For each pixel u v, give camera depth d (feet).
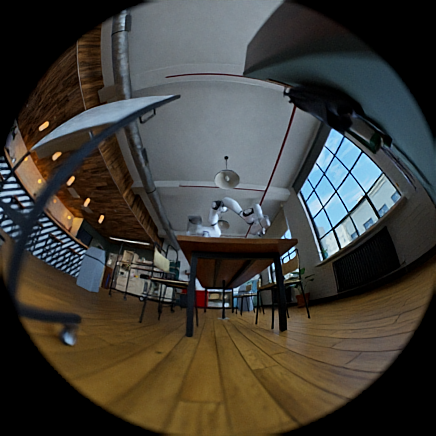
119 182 9.564
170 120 7.526
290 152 9.347
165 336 2.011
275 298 11.900
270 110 6.857
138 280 15.756
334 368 0.363
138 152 7.559
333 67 0.334
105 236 17.935
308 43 0.275
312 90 1.427
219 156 10.123
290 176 11.330
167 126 7.875
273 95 5.948
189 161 10.470
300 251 9.829
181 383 0.544
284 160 10.034
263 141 8.866
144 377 0.482
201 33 2.605
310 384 0.311
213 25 2.122
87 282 4.421
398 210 2.107
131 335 1.486
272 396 0.319
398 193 2.128
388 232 2.523
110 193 9.882
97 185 8.923
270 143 8.939
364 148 3.596
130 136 6.417
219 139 8.929
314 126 7.135
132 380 0.365
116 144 8.057
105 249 18.640
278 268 3.422
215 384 0.586
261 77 2.371
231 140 8.975
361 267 3.864
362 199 4.383
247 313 8.433
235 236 18.337
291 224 11.741
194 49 3.559
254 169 11.028
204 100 6.538
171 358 1.065
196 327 3.446
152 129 7.902
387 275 2.214
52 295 0.990
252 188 12.069
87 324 1.011
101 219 11.089
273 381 0.538
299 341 1.444
